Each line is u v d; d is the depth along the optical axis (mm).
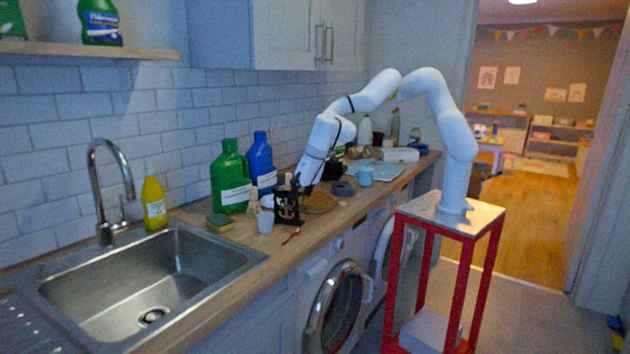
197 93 1352
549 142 5971
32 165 947
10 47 716
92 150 941
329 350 1470
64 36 956
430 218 1298
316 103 2080
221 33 1182
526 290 2413
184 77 1290
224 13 1152
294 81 1857
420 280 1751
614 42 5443
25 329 738
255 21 1105
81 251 1033
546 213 3753
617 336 1954
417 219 1329
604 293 2171
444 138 1222
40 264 915
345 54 1640
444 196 1363
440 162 2509
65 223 1046
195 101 1352
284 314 1134
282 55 1248
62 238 1046
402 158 2114
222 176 1252
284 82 1788
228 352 925
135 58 1014
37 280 892
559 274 2617
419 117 2505
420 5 2306
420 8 2311
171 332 736
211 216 1226
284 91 1802
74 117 1010
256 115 1659
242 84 1543
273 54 1207
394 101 2574
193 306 811
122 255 1061
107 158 1112
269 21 1169
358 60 1745
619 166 1958
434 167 2542
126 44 1099
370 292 1642
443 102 1247
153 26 1161
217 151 1496
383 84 1179
